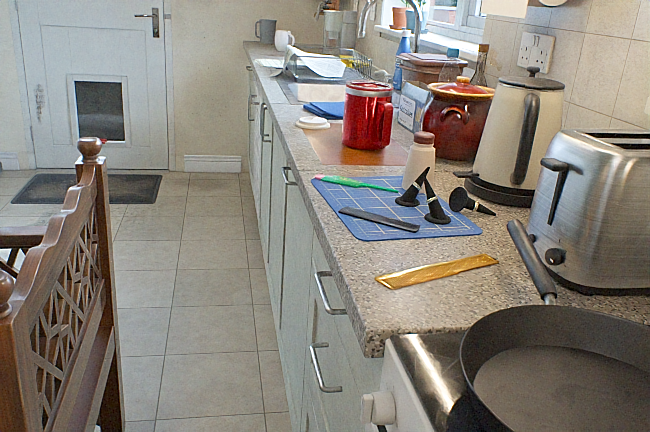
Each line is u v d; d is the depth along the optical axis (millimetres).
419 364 590
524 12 1227
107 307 1436
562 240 759
